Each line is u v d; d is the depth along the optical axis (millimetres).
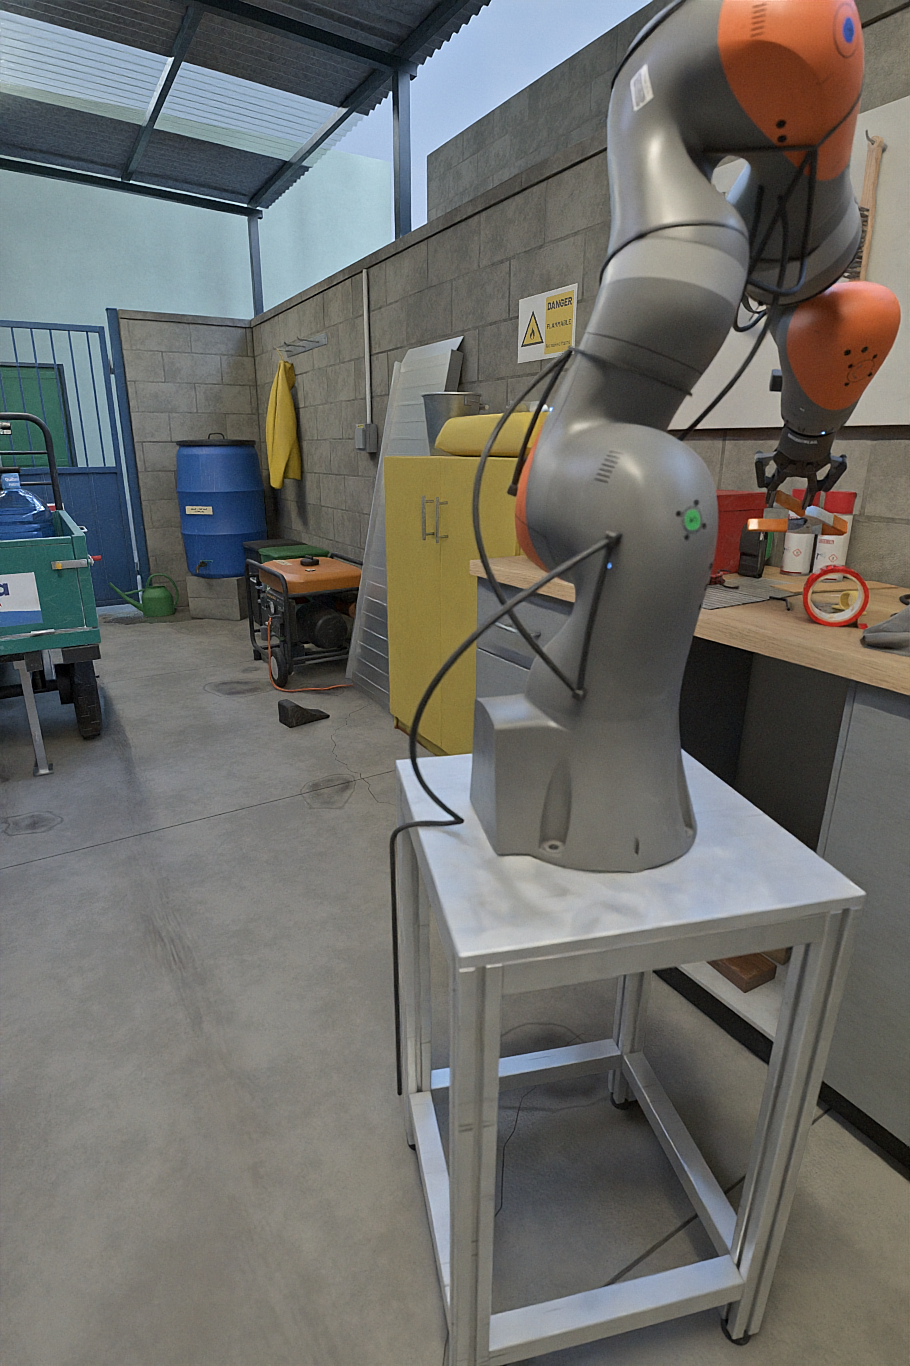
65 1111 1242
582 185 2111
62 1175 1129
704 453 1897
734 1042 1395
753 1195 842
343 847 2093
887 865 1034
